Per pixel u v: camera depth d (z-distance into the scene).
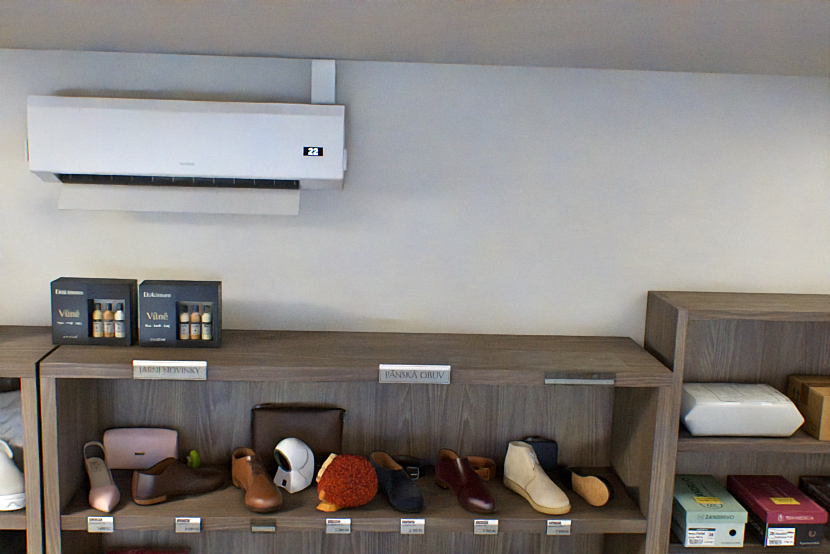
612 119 3.046
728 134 3.074
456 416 3.158
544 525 2.784
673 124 3.059
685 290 3.157
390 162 3.032
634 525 2.799
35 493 2.682
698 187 3.099
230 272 3.065
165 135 2.765
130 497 2.842
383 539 3.220
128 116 2.750
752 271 3.158
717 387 3.089
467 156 3.041
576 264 3.122
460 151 3.037
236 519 2.730
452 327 3.136
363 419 3.143
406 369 2.673
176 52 2.837
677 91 3.041
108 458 3.050
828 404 2.959
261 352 2.806
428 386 3.135
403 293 3.107
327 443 3.050
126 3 1.496
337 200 3.043
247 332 3.050
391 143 3.021
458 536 3.232
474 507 2.808
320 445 3.046
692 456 3.243
